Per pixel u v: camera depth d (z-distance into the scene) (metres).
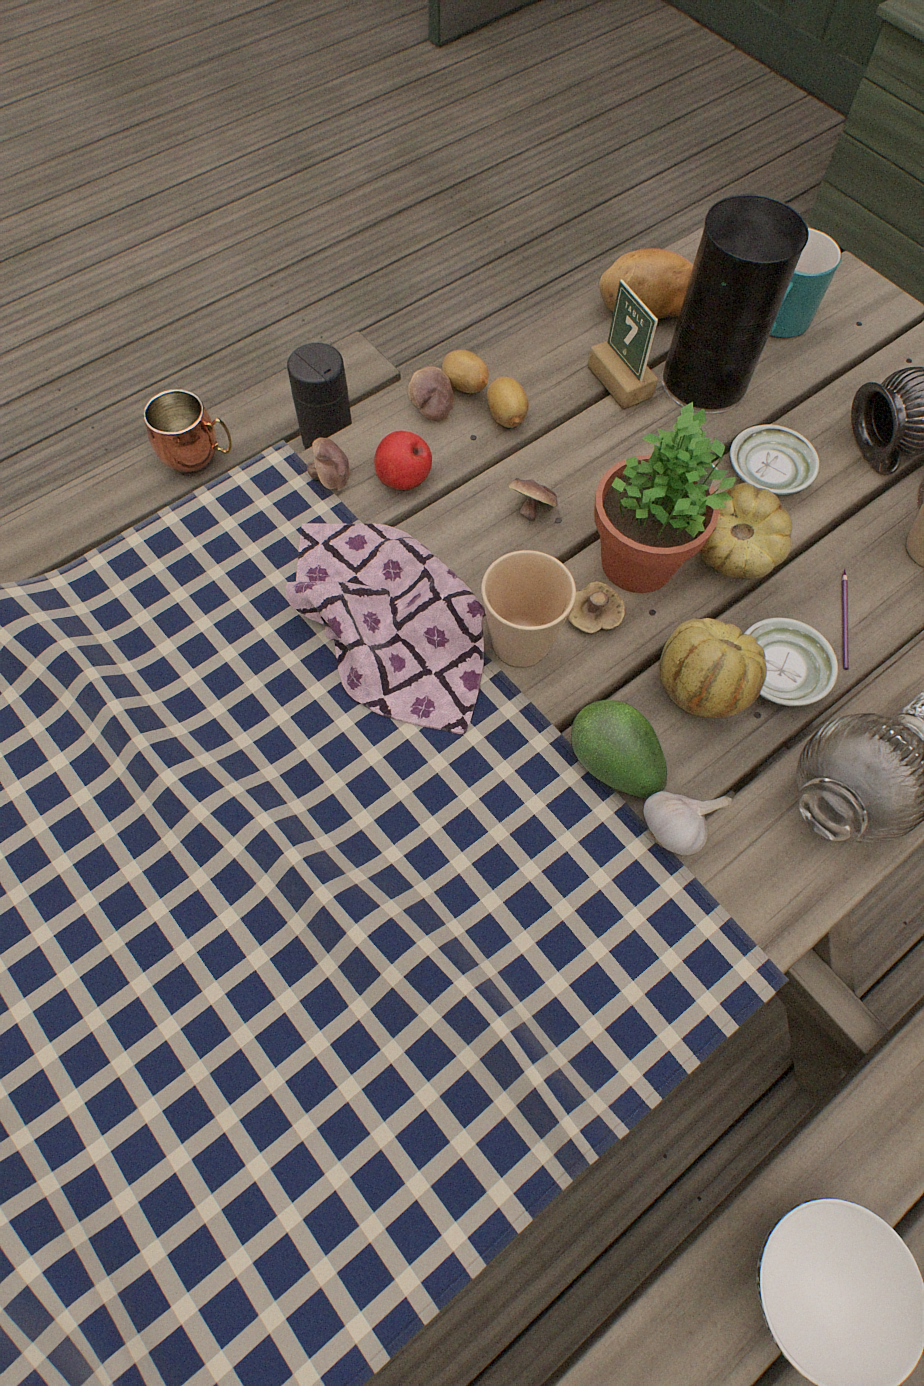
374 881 0.764
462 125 2.486
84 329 2.106
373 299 2.171
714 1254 0.916
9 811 0.800
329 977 0.737
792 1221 0.882
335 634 0.878
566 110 2.526
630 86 2.584
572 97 2.554
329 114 2.496
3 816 0.798
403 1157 0.684
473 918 0.764
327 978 0.737
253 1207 0.667
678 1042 0.725
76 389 2.023
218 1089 0.703
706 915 0.771
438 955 0.721
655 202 2.355
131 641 0.878
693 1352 0.879
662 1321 0.889
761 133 2.497
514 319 2.149
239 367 2.063
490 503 0.970
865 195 2.072
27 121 2.456
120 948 0.749
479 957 0.740
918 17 1.787
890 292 1.132
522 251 2.259
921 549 0.924
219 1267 0.650
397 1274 0.650
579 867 0.788
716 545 0.874
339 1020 0.726
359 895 0.745
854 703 0.870
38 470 1.917
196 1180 0.674
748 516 0.866
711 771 0.835
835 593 0.927
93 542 1.297
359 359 1.466
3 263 2.202
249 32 2.669
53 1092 0.699
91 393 2.018
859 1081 0.992
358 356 1.469
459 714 0.848
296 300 2.164
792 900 0.782
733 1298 0.899
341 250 2.248
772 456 0.996
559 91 2.568
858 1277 0.881
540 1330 1.255
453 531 0.953
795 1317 0.867
